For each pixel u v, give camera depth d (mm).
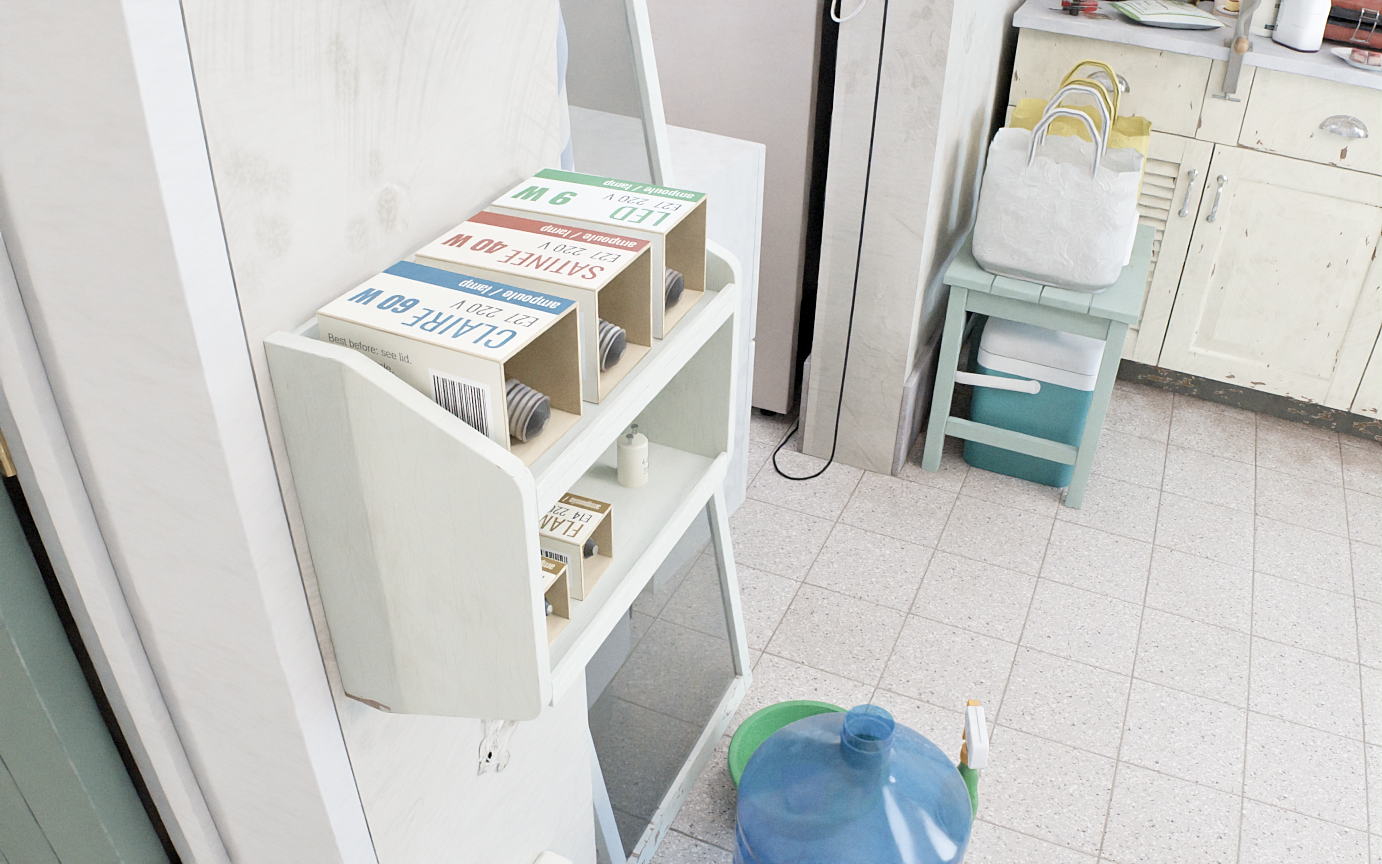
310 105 511
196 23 433
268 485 555
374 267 591
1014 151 1990
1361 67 2088
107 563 624
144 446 546
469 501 521
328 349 517
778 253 2302
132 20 403
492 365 495
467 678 600
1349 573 2121
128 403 533
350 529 573
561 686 603
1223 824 1619
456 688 610
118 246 472
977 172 2493
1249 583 2096
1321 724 1786
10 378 549
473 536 534
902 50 1893
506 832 951
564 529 643
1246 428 2570
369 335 522
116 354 515
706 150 1828
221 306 493
